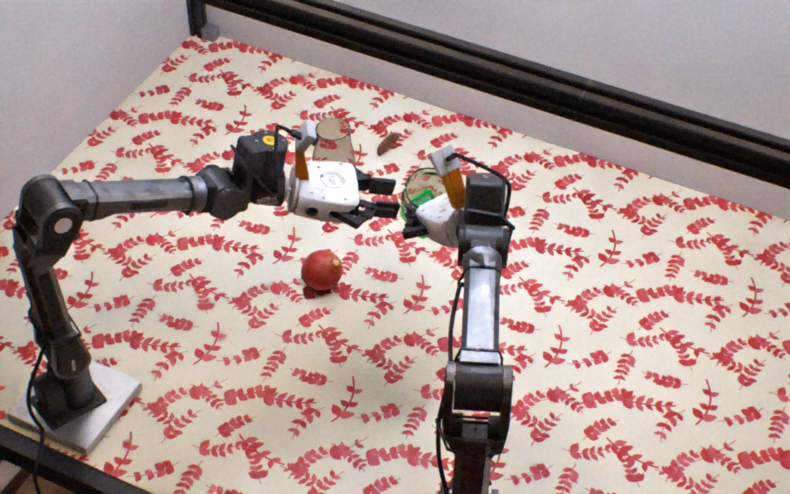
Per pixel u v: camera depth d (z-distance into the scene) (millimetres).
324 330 2349
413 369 2289
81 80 2620
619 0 2407
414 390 2258
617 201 2581
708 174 2565
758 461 2162
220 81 2828
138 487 2121
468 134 2715
